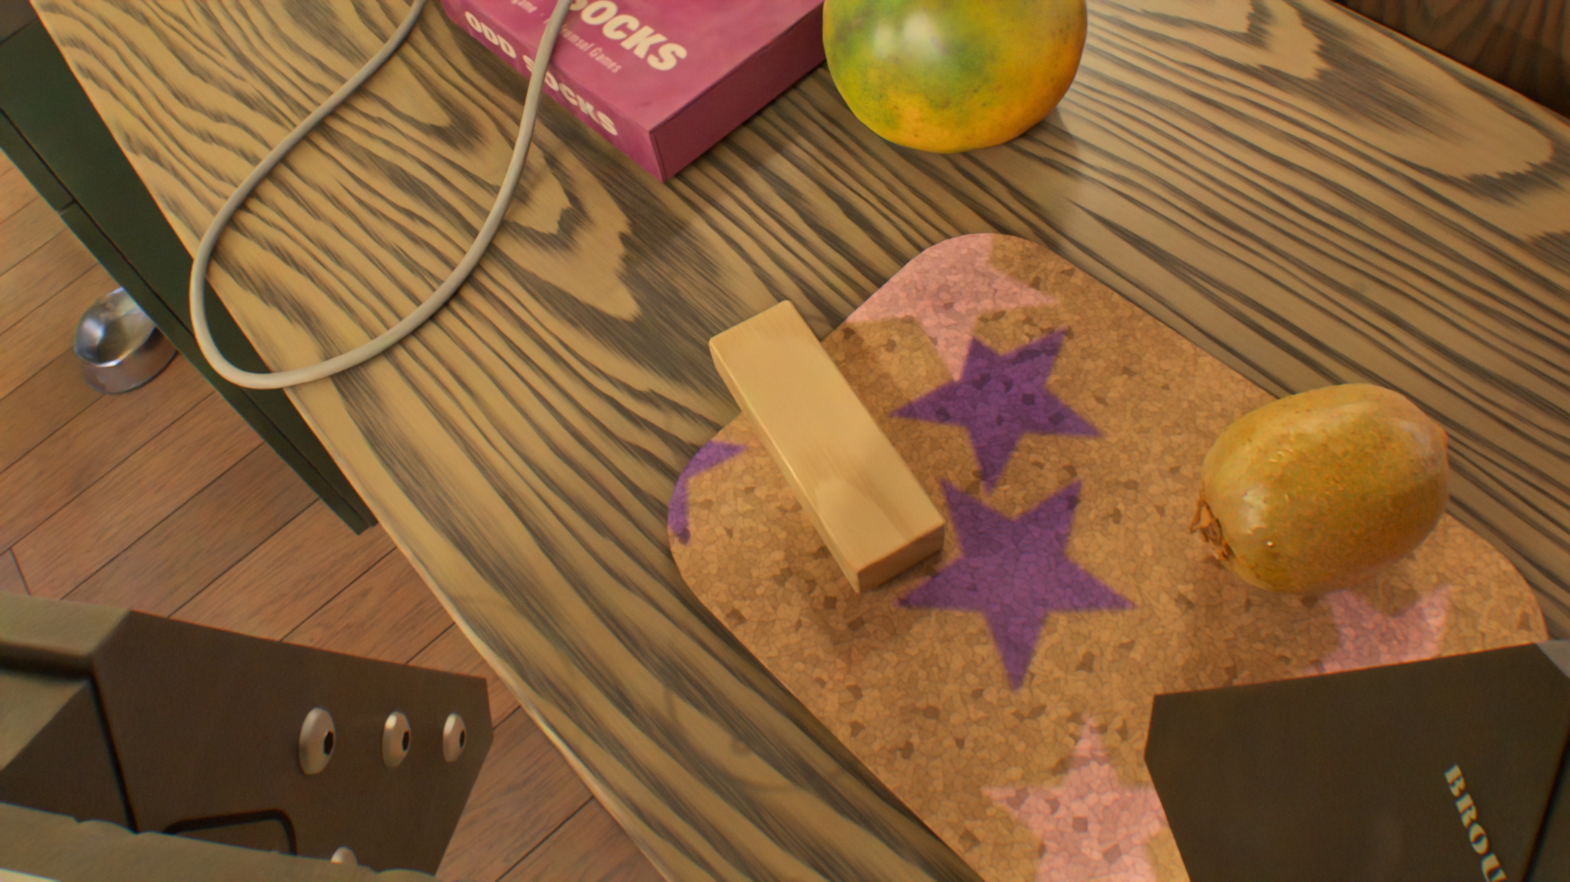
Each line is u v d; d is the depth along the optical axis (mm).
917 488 252
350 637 1298
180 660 74
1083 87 351
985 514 260
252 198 379
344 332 333
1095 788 215
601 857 1092
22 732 58
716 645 254
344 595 1336
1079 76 354
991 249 311
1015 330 292
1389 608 227
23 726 59
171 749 72
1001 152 339
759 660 250
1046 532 255
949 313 299
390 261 349
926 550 251
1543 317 269
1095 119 341
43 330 1713
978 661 238
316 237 362
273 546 1396
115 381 1587
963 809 217
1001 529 257
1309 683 92
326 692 98
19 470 1534
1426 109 322
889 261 319
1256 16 360
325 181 378
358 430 309
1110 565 246
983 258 309
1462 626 220
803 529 266
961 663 238
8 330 1726
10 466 1543
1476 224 292
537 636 262
